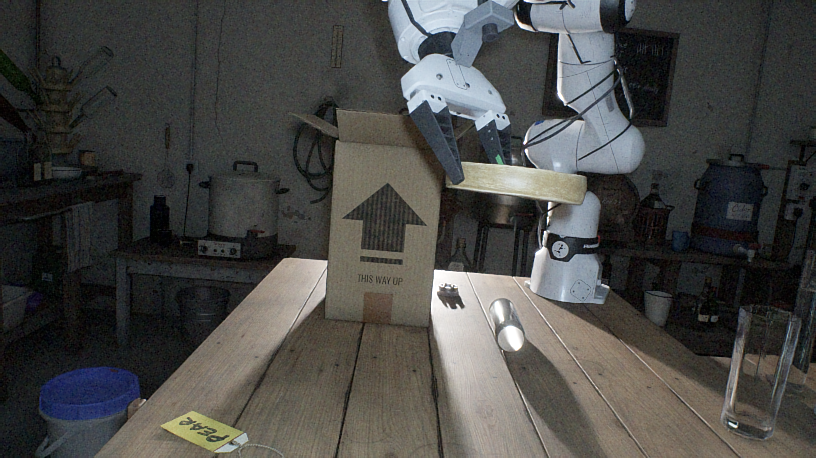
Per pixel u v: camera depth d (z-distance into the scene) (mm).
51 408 1714
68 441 1742
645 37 3071
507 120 606
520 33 3080
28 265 3164
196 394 663
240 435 583
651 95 3125
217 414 622
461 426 645
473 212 2945
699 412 727
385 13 3060
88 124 3149
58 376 1886
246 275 2788
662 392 782
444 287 1205
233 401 655
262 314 964
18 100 2954
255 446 568
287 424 616
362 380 743
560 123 1193
